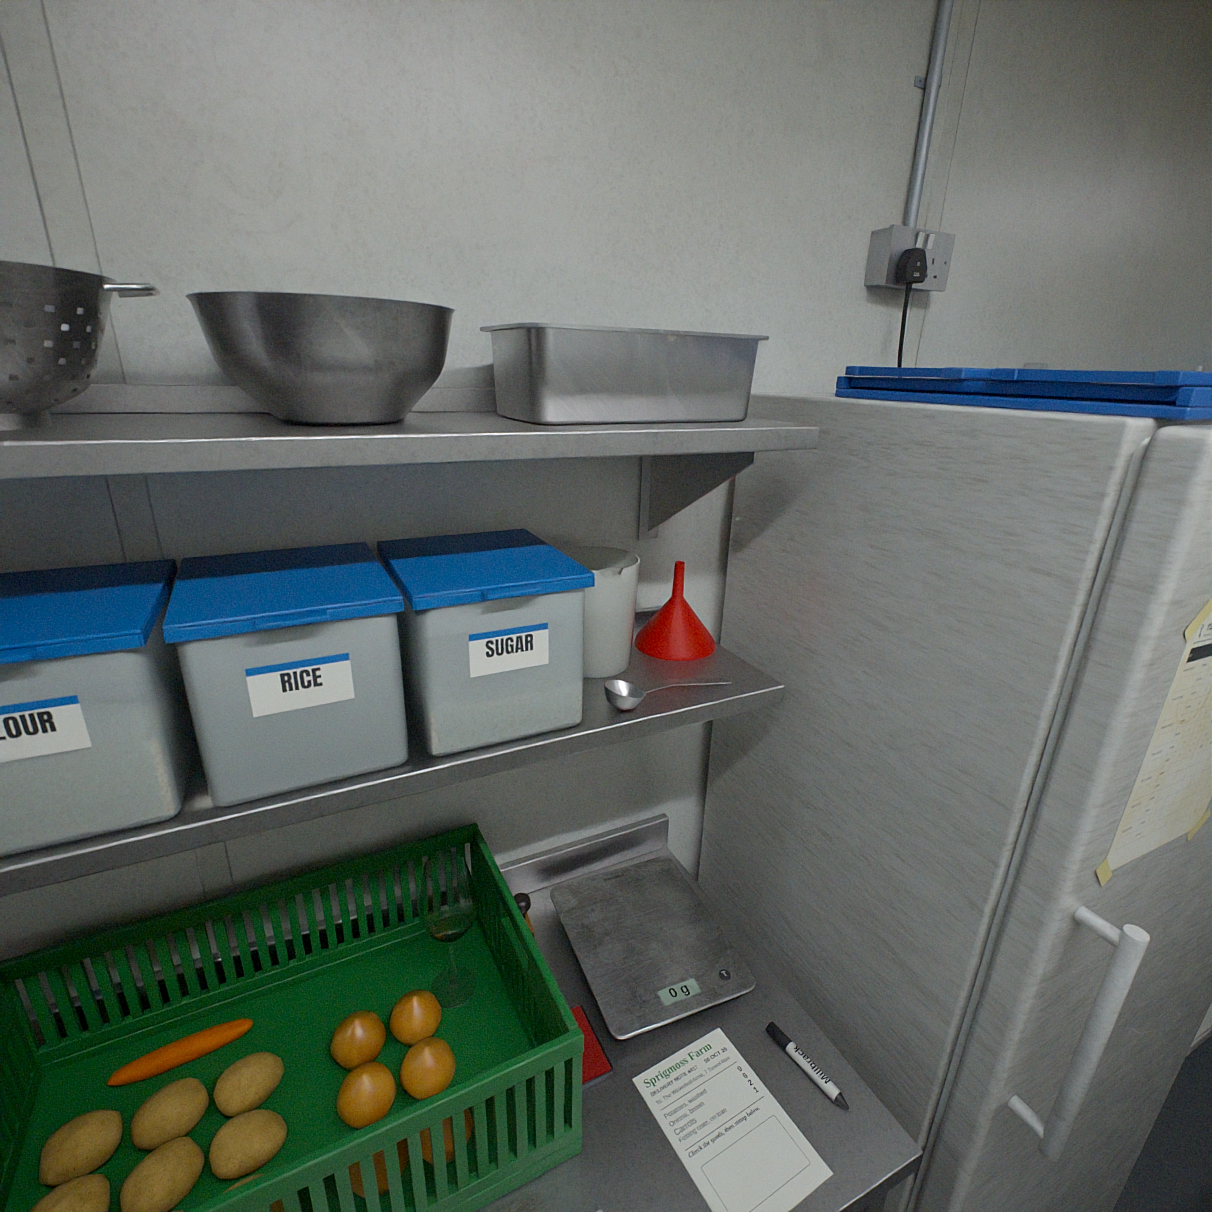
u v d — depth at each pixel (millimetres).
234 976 929
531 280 860
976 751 742
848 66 962
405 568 726
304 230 735
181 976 931
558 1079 726
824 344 1104
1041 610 656
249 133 687
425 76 739
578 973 1023
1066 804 660
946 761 779
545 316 883
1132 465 580
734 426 752
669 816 1306
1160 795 700
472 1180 718
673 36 842
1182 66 1271
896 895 876
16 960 791
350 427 625
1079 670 636
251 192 703
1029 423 642
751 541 1049
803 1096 858
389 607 638
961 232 1158
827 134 982
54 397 542
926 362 1221
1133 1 1164
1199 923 932
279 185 712
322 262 752
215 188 689
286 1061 873
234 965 934
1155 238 1402
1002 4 1045
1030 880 705
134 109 643
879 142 1026
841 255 1062
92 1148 734
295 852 972
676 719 842
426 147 761
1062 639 642
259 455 538
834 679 926
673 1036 931
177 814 624
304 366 560
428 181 773
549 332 662
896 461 785
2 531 701
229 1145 736
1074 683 649
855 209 1046
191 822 614
